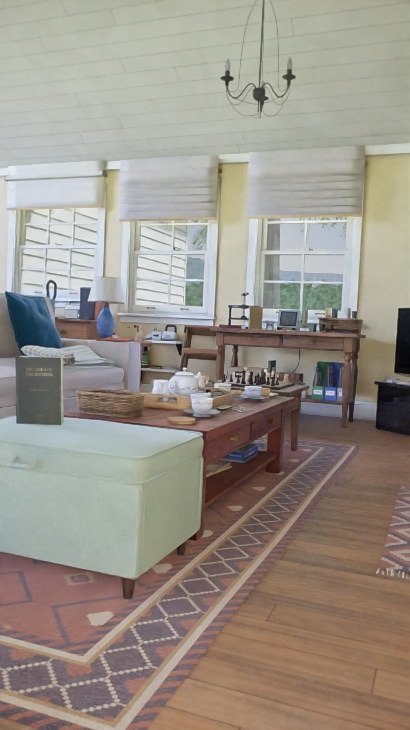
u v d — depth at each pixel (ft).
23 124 20.225
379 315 17.798
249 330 16.821
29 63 18.130
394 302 17.638
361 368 18.028
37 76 18.453
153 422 7.131
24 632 4.736
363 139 17.528
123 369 14.679
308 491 9.394
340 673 4.402
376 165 17.694
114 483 5.273
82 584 5.658
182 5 15.515
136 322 20.618
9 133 20.713
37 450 5.526
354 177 17.605
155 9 15.778
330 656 4.629
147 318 20.415
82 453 5.369
